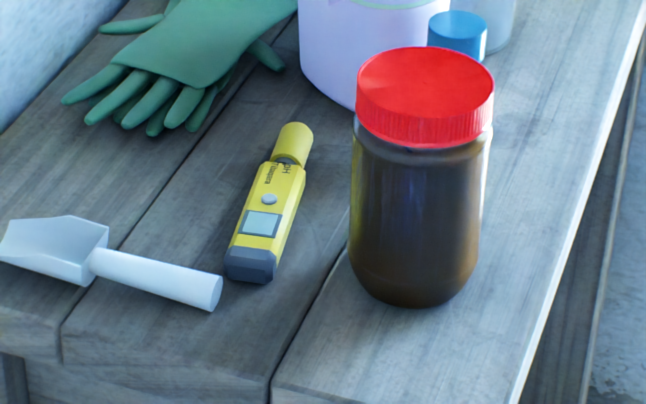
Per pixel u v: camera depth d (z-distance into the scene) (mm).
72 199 1048
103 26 1199
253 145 1109
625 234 1792
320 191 1062
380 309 956
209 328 938
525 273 990
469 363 916
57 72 1220
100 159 1090
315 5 1119
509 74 1201
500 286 978
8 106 1150
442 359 918
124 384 945
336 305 959
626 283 1831
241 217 1004
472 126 880
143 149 1102
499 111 1155
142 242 1009
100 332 933
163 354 919
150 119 1112
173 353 918
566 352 1779
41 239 990
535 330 955
